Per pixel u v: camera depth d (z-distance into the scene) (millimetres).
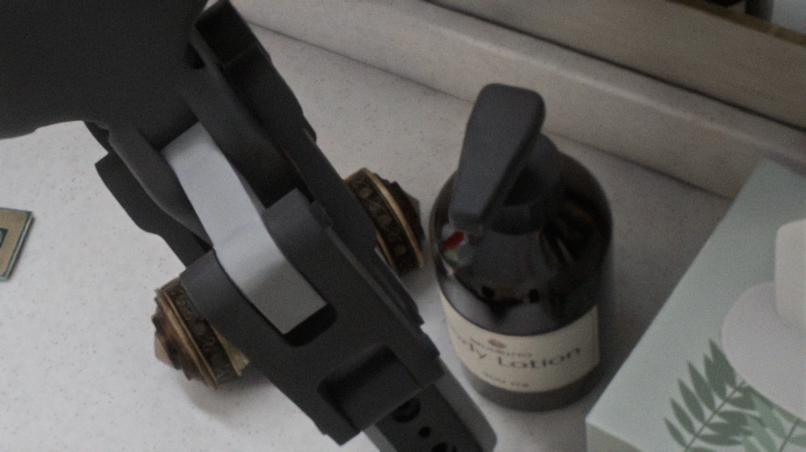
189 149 253
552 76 602
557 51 602
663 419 425
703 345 433
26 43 241
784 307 425
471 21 625
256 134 254
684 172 597
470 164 453
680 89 573
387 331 250
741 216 453
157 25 243
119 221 686
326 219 233
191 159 253
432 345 265
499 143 454
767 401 417
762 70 537
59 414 637
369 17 654
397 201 592
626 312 581
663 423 424
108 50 242
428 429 294
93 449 622
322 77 697
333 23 678
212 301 233
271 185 262
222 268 234
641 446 422
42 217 701
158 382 631
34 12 237
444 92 668
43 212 703
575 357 532
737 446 412
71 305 668
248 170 253
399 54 664
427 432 294
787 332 426
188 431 613
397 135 665
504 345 523
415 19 635
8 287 684
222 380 600
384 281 282
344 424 264
